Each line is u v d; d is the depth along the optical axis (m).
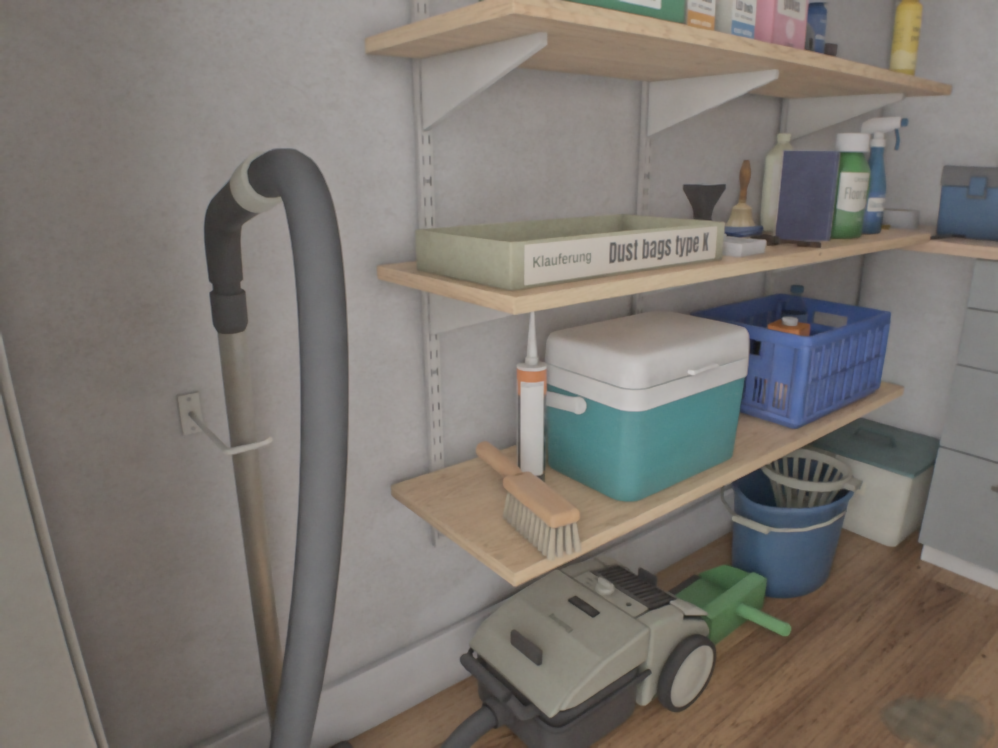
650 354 1.046
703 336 1.146
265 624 0.939
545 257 0.862
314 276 0.528
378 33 0.987
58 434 0.851
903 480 1.796
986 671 1.389
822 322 2.055
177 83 0.840
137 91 0.814
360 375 1.108
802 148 1.762
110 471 0.902
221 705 1.090
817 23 1.461
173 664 1.021
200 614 1.031
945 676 1.382
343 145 0.997
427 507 1.101
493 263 0.857
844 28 1.761
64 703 0.380
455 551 1.333
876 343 1.539
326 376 0.541
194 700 1.057
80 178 0.799
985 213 1.590
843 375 1.483
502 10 0.722
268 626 0.942
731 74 1.190
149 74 0.818
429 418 1.201
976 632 1.511
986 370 1.544
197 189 0.887
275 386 1.022
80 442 0.870
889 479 1.826
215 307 0.770
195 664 1.045
